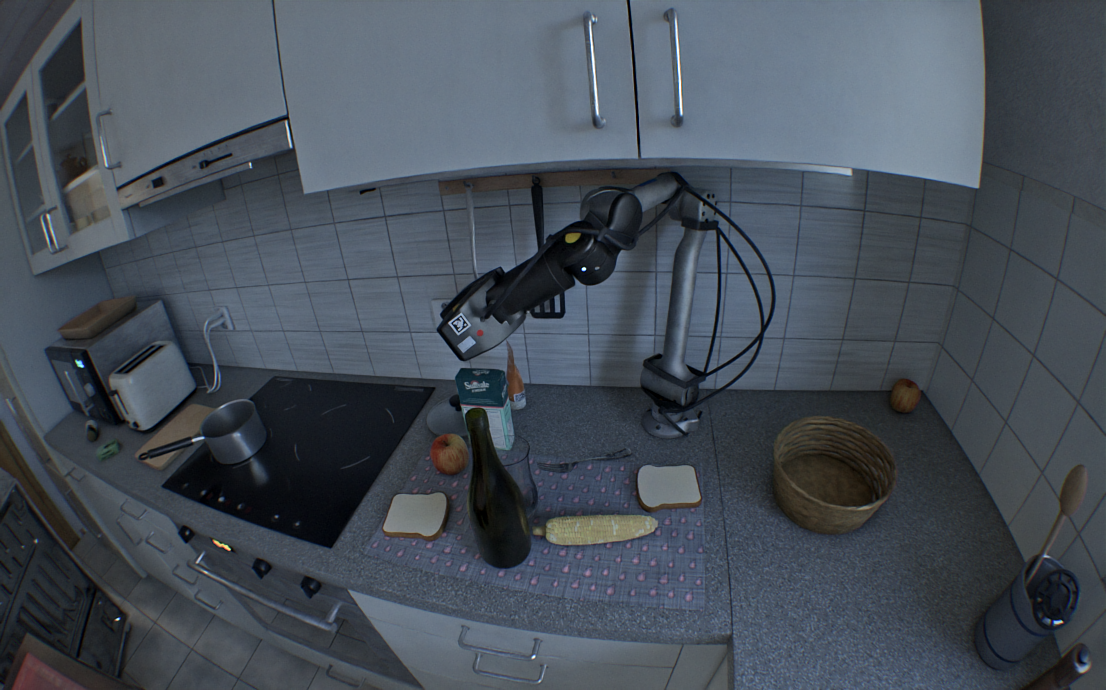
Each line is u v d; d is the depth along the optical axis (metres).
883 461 0.651
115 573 1.489
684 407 0.858
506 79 0.496
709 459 0.831
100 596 1.138
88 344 0.992
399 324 1.132
